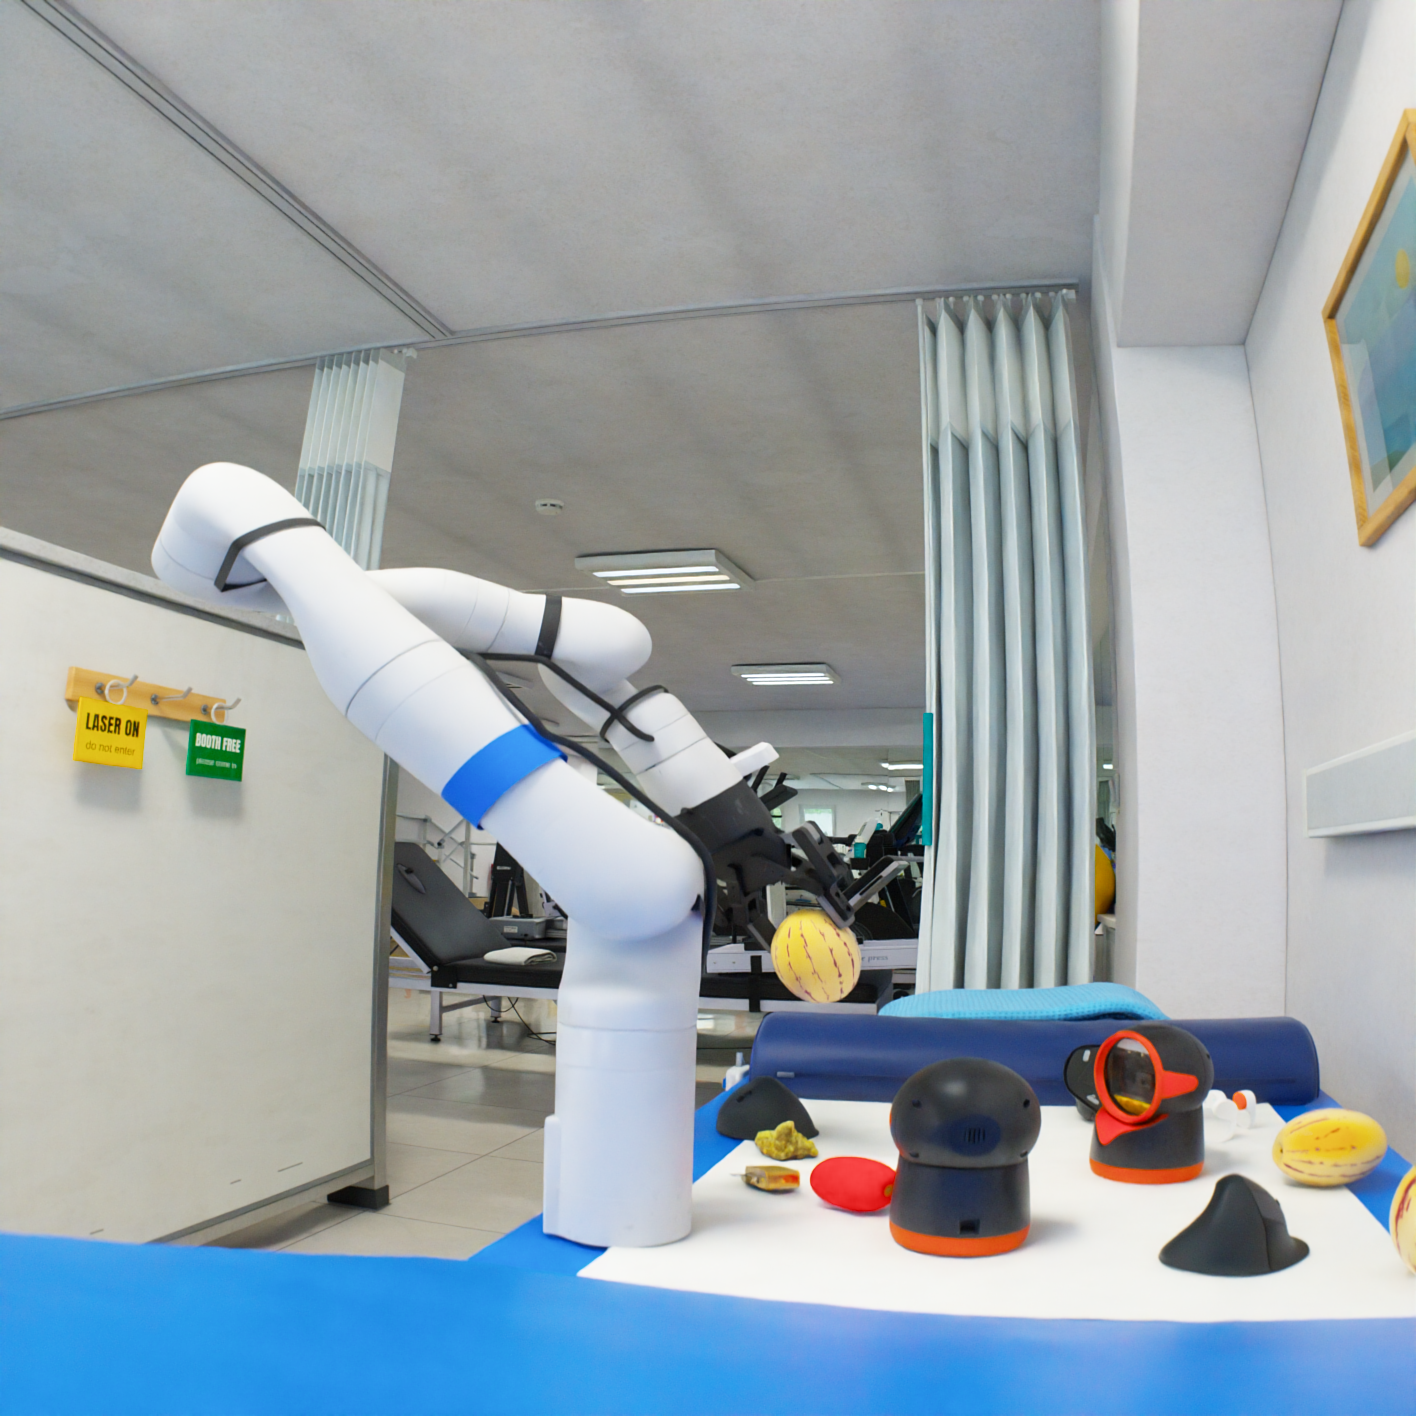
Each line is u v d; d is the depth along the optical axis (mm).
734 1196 841
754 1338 399
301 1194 2127
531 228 2380
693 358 3077
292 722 2226
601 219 2344
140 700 1791
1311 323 1571
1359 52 1107
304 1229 2201
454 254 2491
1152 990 1944
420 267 2550
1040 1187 858
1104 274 2207
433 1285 452
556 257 2514
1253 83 1301
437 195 2232
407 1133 3134
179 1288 302
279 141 1997
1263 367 1959
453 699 769
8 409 3302
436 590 897
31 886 1559
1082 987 1574
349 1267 469
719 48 1750
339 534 2795
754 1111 1058
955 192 2193
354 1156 2329
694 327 2882
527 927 4963
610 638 946
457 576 915
